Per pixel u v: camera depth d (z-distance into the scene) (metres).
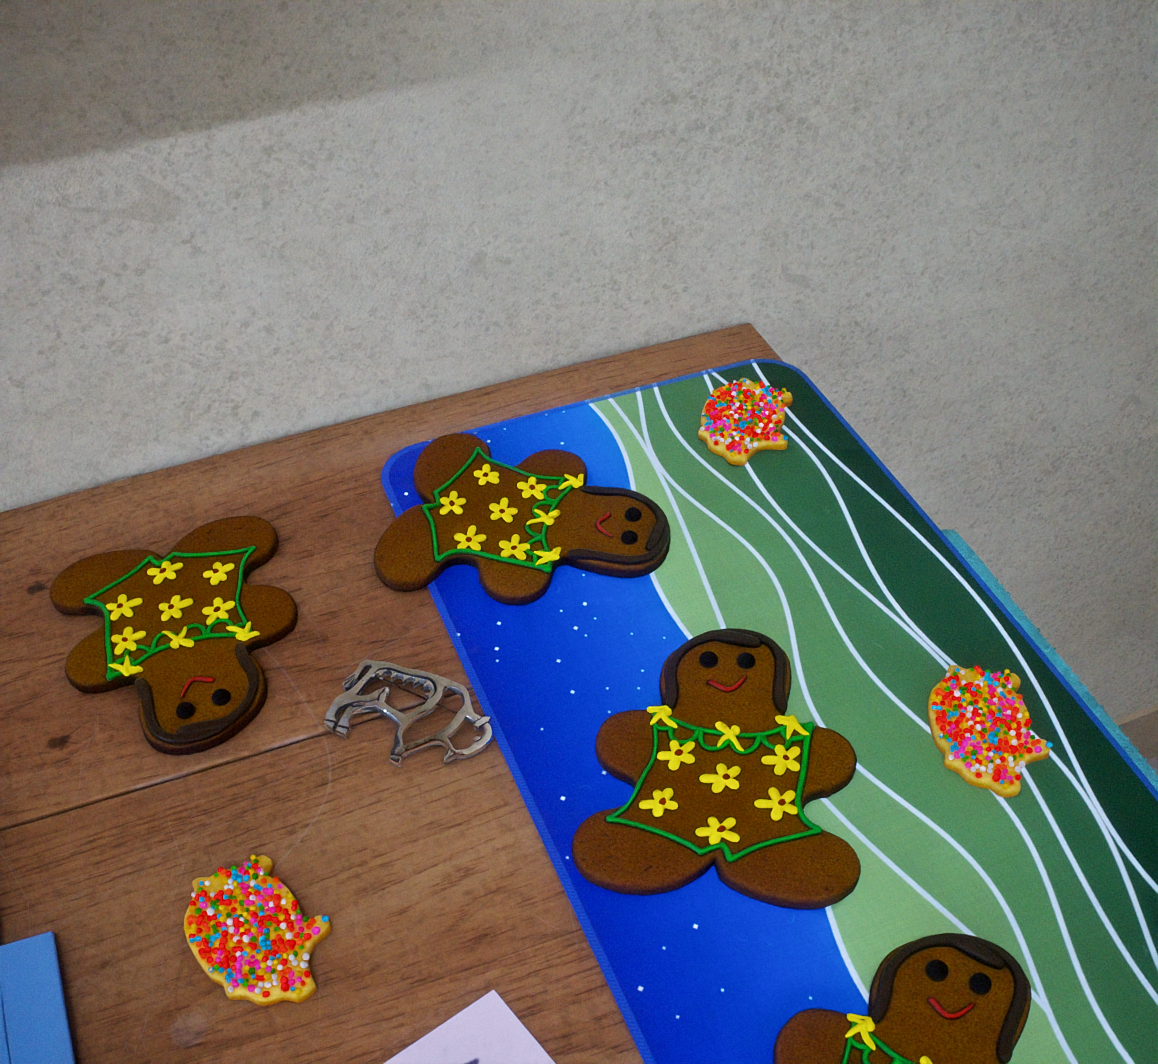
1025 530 1.031
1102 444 0.995
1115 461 1.017
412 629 0.593
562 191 0.669
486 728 0.545
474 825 0.519
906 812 0.519
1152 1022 0.451
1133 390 0.964
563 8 0.601
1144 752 1.395
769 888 0.487
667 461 0.671
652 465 0.669
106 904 0.493
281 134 0.591
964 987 0.456
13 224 0.569
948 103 0.721
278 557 0.627
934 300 0.822
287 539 0.636
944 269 0.807
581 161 0.661
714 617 0.595
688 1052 0.449
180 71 0.553
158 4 0.530
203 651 0.575
